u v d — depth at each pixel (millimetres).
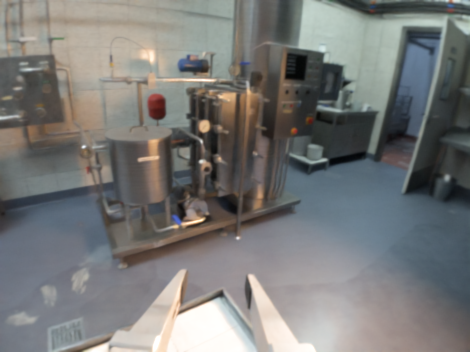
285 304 1599
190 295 1629
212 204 2743
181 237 1987
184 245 2090
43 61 1968
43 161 2401
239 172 2065
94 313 1438
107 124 2614
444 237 2334
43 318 1354
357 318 1503
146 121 2820
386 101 4091
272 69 1998
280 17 1948
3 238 1965
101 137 2628
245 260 1964
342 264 1966
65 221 2285
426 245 2212
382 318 1497
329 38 3788
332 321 1485
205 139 2064
